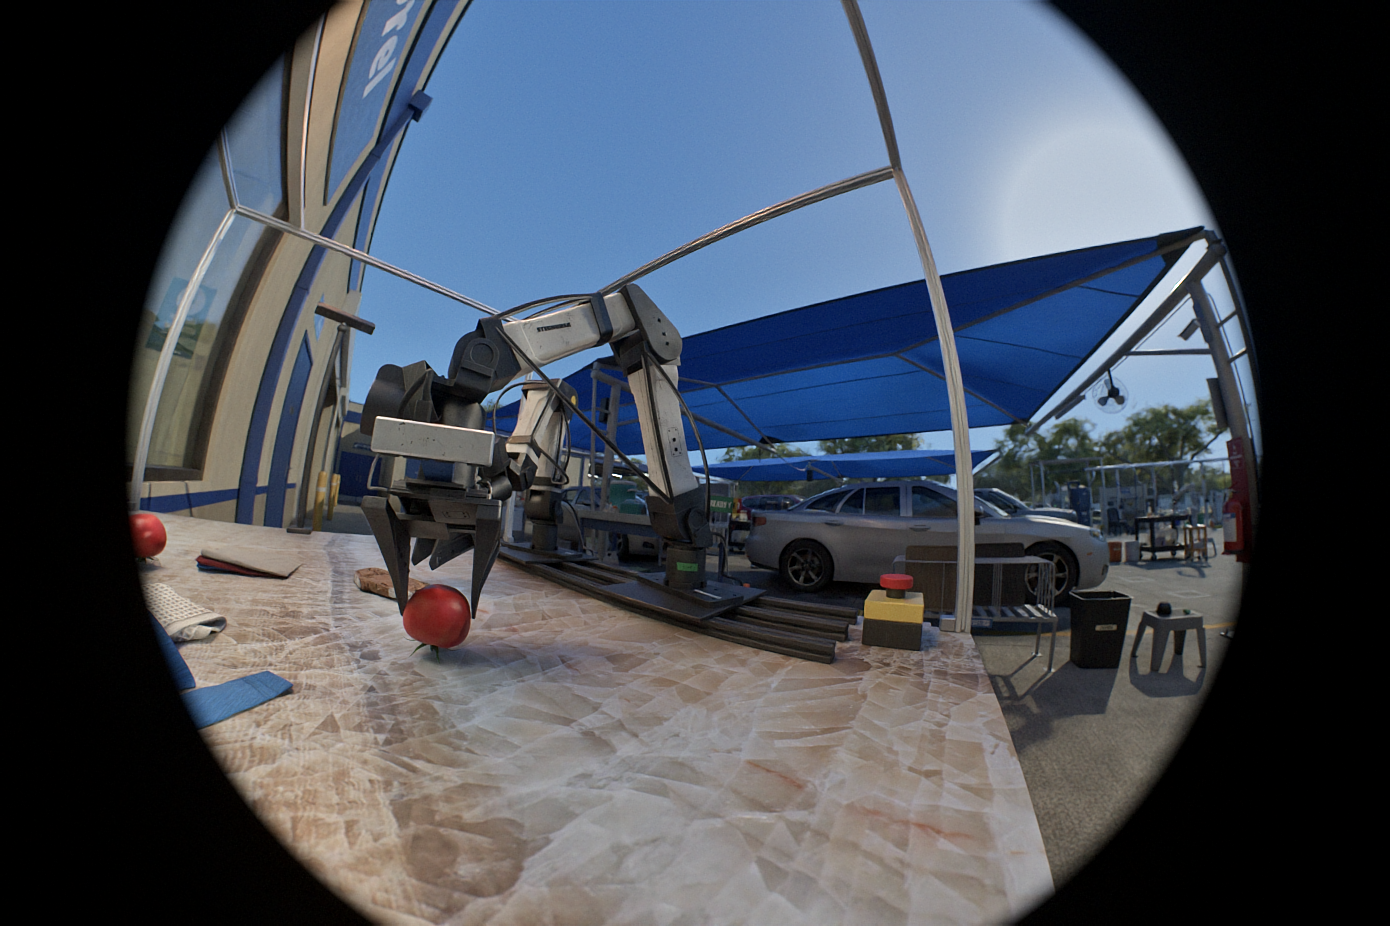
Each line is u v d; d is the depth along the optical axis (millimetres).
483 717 171
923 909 54
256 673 114
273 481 1720
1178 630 932
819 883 76
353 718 125
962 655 273
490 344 307
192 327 870
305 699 120
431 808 90
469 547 459
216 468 755
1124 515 8195
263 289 858
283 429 1825
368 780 90
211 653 103
